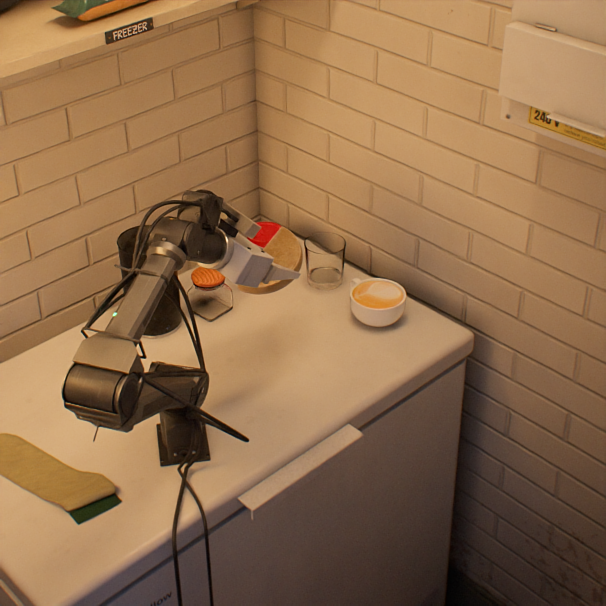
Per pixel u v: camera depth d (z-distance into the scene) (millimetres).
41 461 1719
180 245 1547
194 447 1689
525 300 1890
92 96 1952
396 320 1970
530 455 2045
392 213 2061
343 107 2044
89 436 1766
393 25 1862
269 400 1825
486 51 1732
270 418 1787
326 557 1937
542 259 1821
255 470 1689
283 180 2282
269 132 2251
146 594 1613
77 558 1554
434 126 1885
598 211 1694
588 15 1457
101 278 2151
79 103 1939
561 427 1952
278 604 1889
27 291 2037
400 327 1984
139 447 1740
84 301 2146
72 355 1948
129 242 1965
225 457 1714
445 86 1828
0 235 1941
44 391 1866
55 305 2098
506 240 1866
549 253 1804
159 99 2061
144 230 1967
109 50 1935
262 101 2226
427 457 2045
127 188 2099
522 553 2182
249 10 2124
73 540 1582
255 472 1686
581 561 2059
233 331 1991
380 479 1956
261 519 1743
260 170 2330
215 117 2181
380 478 1955
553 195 1748
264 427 1769
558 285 1818
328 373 1880
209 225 1622
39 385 1880
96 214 2073
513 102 1612
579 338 1832
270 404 1816
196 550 1655
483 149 1821
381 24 1882
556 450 1986
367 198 2099
